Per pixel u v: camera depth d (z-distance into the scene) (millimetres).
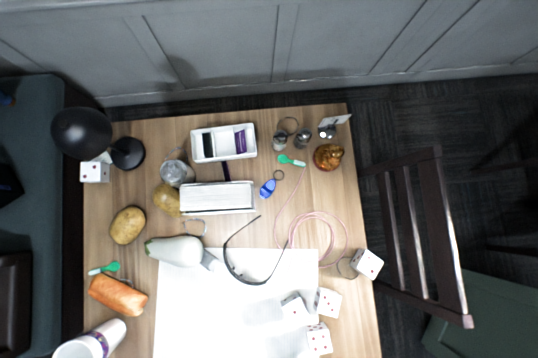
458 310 664
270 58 1280
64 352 606
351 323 747
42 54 1092
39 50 1066
